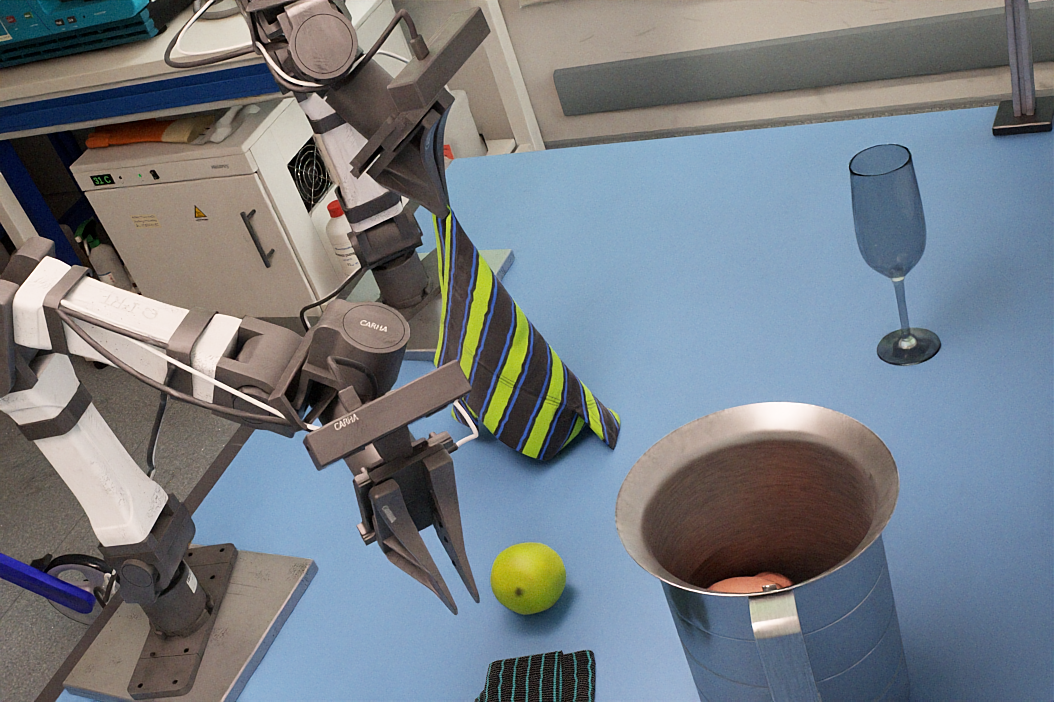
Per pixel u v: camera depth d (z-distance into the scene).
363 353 0.964
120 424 3.342
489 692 1.120
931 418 1.180
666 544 0.974
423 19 3.310
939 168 1.466
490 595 1.224
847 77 2.864
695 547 1.007
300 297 3.055
